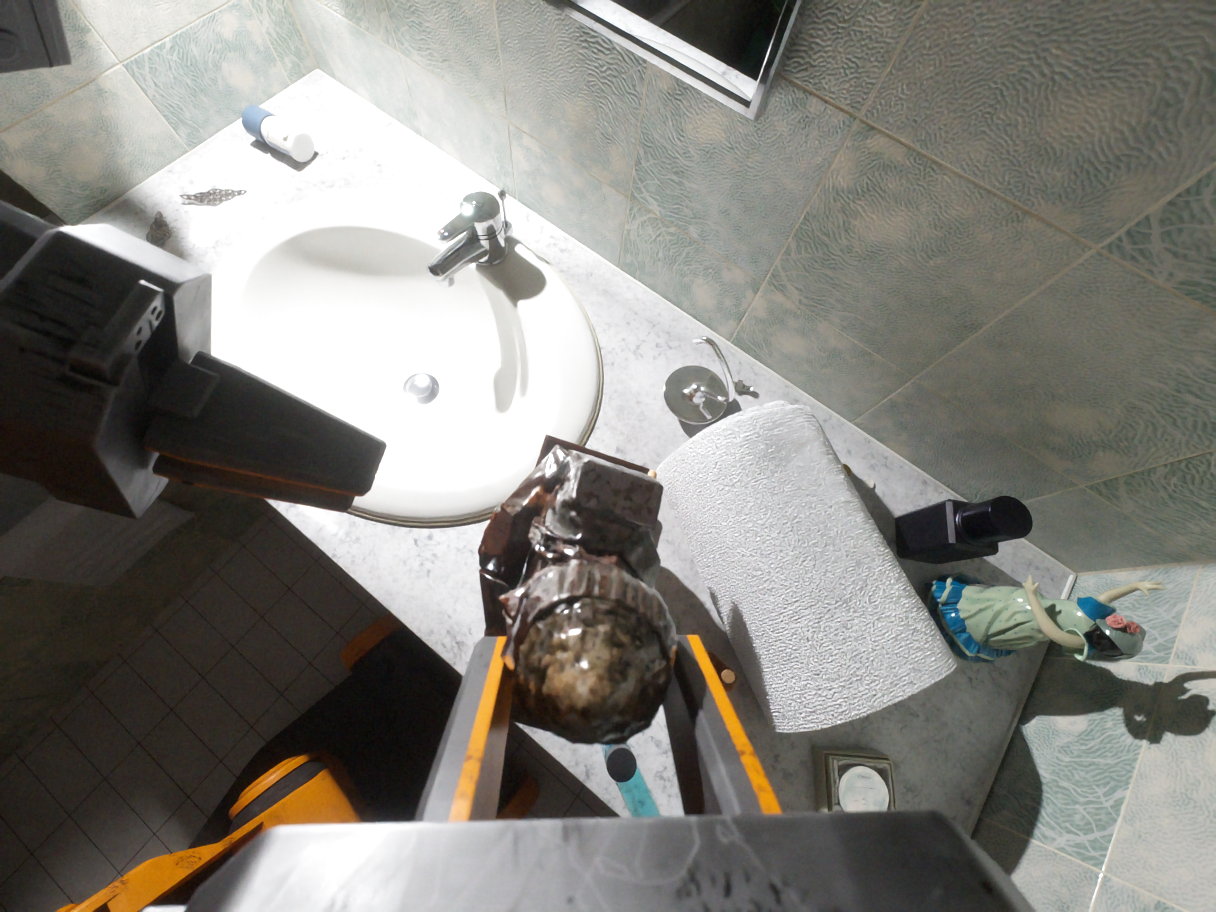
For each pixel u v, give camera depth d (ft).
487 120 2.238
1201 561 1.652
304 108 2.698
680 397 2.151
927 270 1.499
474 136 2.384
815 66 1.282
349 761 3.731
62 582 3.490
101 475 0.422
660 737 1.778
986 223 1.307
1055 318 1.375
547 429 2.114
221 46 2.396
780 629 1.598
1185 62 0.909
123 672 4.335
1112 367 1.378
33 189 2.171
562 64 1.762
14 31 0.524
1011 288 1.389
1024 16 0.990
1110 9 0.917
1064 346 1.416
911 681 1.498
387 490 1.985
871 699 1.477
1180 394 1.322
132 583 4.023
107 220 2.388
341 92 2.753
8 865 3.852
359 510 1.976
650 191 1.951
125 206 2.421
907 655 1.532
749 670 1.728
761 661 1.658
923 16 1.083
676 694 0.372
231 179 2.510
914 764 1.793
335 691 3.881
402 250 2.508
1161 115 0.975
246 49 2.484
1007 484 1.934
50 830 3.939
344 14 2.304
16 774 4.049
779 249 1.777
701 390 2.094
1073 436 1.608
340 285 2.610
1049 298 1.347
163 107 2.360
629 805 1.704
